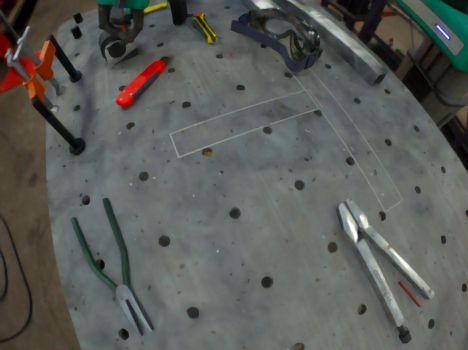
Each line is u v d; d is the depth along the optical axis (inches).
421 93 26.72
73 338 35.26
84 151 14.18
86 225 12.20
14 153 52.63
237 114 15.34
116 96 16.09
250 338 10.05
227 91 16.17
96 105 15.79
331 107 15.83
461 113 61.99
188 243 12.02
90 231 12.07
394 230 12.24
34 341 33.68
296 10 19.95
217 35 19.08
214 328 10.26
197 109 15.49
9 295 37.17
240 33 17.65
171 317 10.42
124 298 10.38
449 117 26.24
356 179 13.58
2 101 61.84
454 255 11.35
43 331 34.97
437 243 11.76
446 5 13.26
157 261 11.58
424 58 24.80
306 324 10.30
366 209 12.80
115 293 10.76
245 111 15.46
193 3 21.91
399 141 14.86
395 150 14.53
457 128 43.60
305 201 13.01
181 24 19.97
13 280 38.77
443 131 52.47
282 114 15.42
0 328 33.49
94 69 17.54
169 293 10.93
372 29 59.08
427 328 9.60
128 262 11.49
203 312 10.59
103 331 9.84
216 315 10.54
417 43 78.52
